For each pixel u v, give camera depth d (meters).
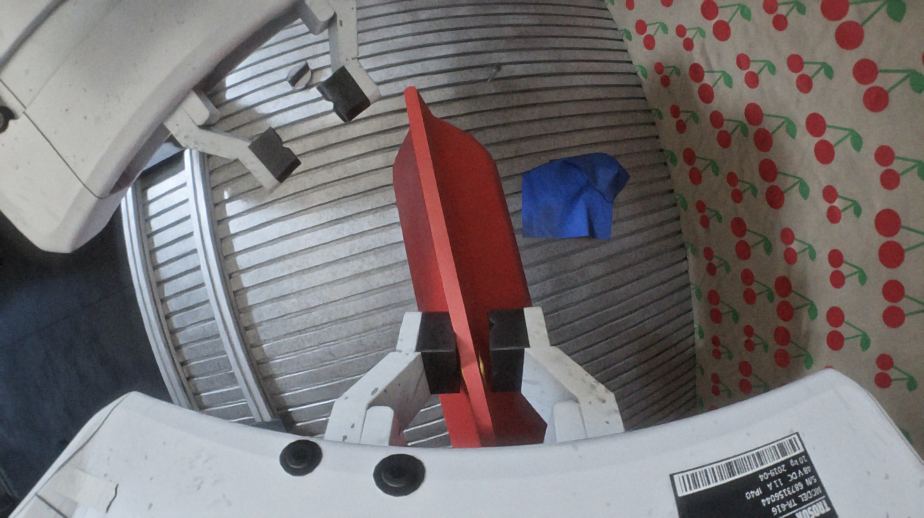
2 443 0.731
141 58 0.051
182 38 0.056
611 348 0.743
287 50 0.560
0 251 0.775
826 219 0.366
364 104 0.104
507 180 0.673
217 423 0.051
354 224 0.613
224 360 0.560
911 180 0.197
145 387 1.119
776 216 0.485
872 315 0.288
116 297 1.072
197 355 0.544
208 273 0.515
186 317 0.537
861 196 0.285
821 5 0.230
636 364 0.764
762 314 0.564
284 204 0.581
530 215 0.684
